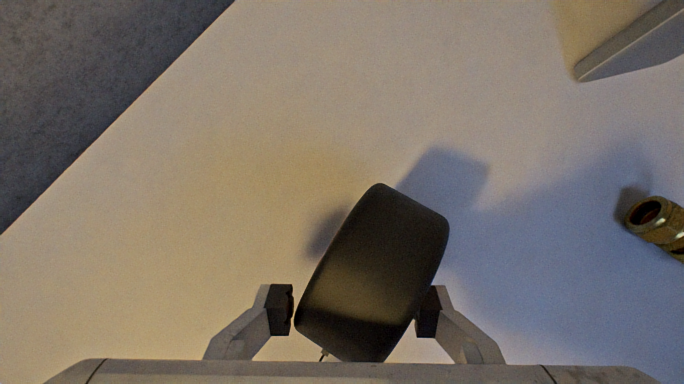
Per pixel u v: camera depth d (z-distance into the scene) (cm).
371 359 13.4
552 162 26.7
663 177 26.8
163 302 24.1
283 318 14.3
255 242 24.9
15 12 20.7
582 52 28.2
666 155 27.1
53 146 29.2
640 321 25.1
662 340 24.9
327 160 26.0
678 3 19.0
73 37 24.5
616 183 26.6
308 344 24.0
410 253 13.3
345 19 27.9
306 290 13.7
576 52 28.2
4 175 27.2
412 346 24.2
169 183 25.4
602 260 25.6
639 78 28.0
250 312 13.7
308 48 27.4
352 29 27.8
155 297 24.1
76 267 24.2
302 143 26.2
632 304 25.2
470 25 28.2
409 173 26.1
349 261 13.1
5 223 30.4
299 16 27.8
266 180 25.6
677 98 27.9
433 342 24.3
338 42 27.5
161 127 26.0
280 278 24.6
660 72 28.2
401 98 27.0
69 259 24.3
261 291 14.8
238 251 24.8
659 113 27.6
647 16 20.7
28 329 23.5
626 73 28.0
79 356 23.4
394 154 26.3
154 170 25.5
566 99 27.5
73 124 29.3
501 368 10.5
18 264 24.1
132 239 24.7
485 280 25.1
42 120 26.7
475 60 27.7
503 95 27.4
